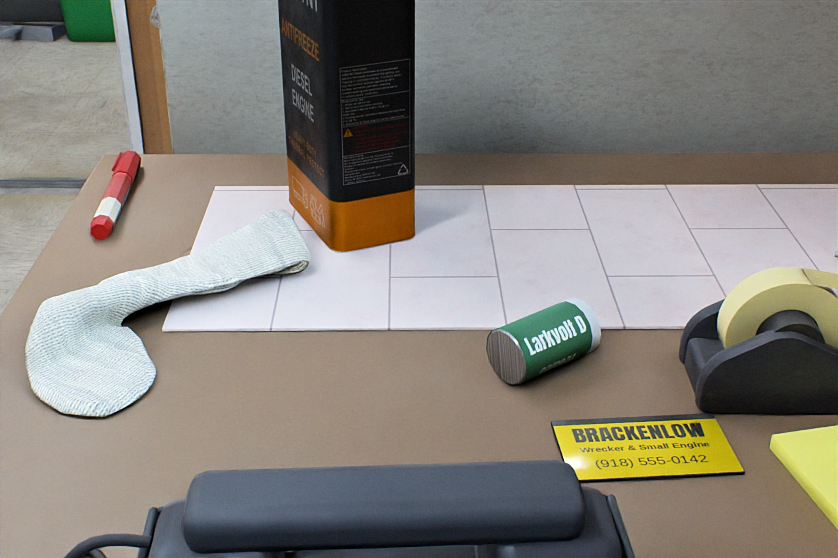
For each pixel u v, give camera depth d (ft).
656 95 3.110
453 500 1.300
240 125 3.136
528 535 1.301
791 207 2.703
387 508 1.292
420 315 2.229
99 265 2.438
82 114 10.431
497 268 2.412
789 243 2.525
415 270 2.403
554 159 3.001
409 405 1.960
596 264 2.430
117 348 2.078
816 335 1.873
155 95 8.400
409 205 2.492
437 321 2.207
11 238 8.052
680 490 1.752
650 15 3.000
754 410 1.926
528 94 3.104
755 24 3.016
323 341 2.154
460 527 1.291
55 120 10.283
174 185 2.836
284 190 2.789
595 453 1.826
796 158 3.011
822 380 1.893
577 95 3.107
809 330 1.869
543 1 2.978
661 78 3.086
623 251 2.487
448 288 2.330
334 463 1.812
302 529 1.283
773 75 3.087
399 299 2.287
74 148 9.650
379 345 2.141
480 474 1.342
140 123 8.477
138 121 8.456
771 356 1.872
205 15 2.983
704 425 1.896
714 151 3.195
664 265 2.426
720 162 2.984
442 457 1.827
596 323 2.050
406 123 2.393
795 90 3.109
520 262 2.438
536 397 1.983
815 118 3.150
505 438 1.874
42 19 13.354
